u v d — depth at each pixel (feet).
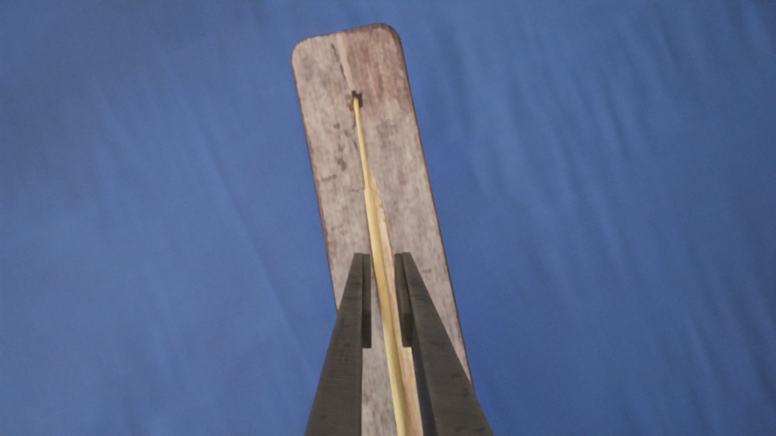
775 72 0.927
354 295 0.349
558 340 0.868
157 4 0.895
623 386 0.865
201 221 0.863
